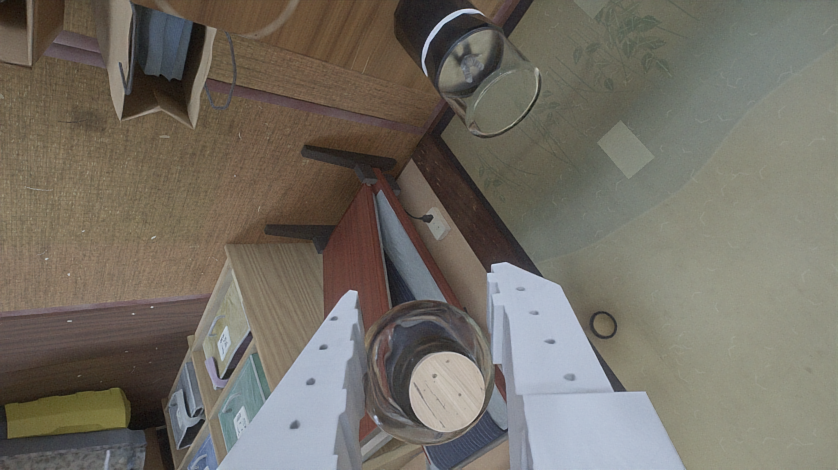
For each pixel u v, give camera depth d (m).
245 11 0.218
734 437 0.858
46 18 0.597
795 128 0.785
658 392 0.957
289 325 1.333
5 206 0.976
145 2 0.196
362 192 1.306
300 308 1.397
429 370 0.086
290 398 0.079
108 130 0.950
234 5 0.214
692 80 0.901
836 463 0.752
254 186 1.274
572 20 1.088
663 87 0.941
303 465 0.066
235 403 1.397
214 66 0.948
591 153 1.058
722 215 0.867
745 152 0.838
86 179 1.015
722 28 0.862
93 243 1.167
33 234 1.063
